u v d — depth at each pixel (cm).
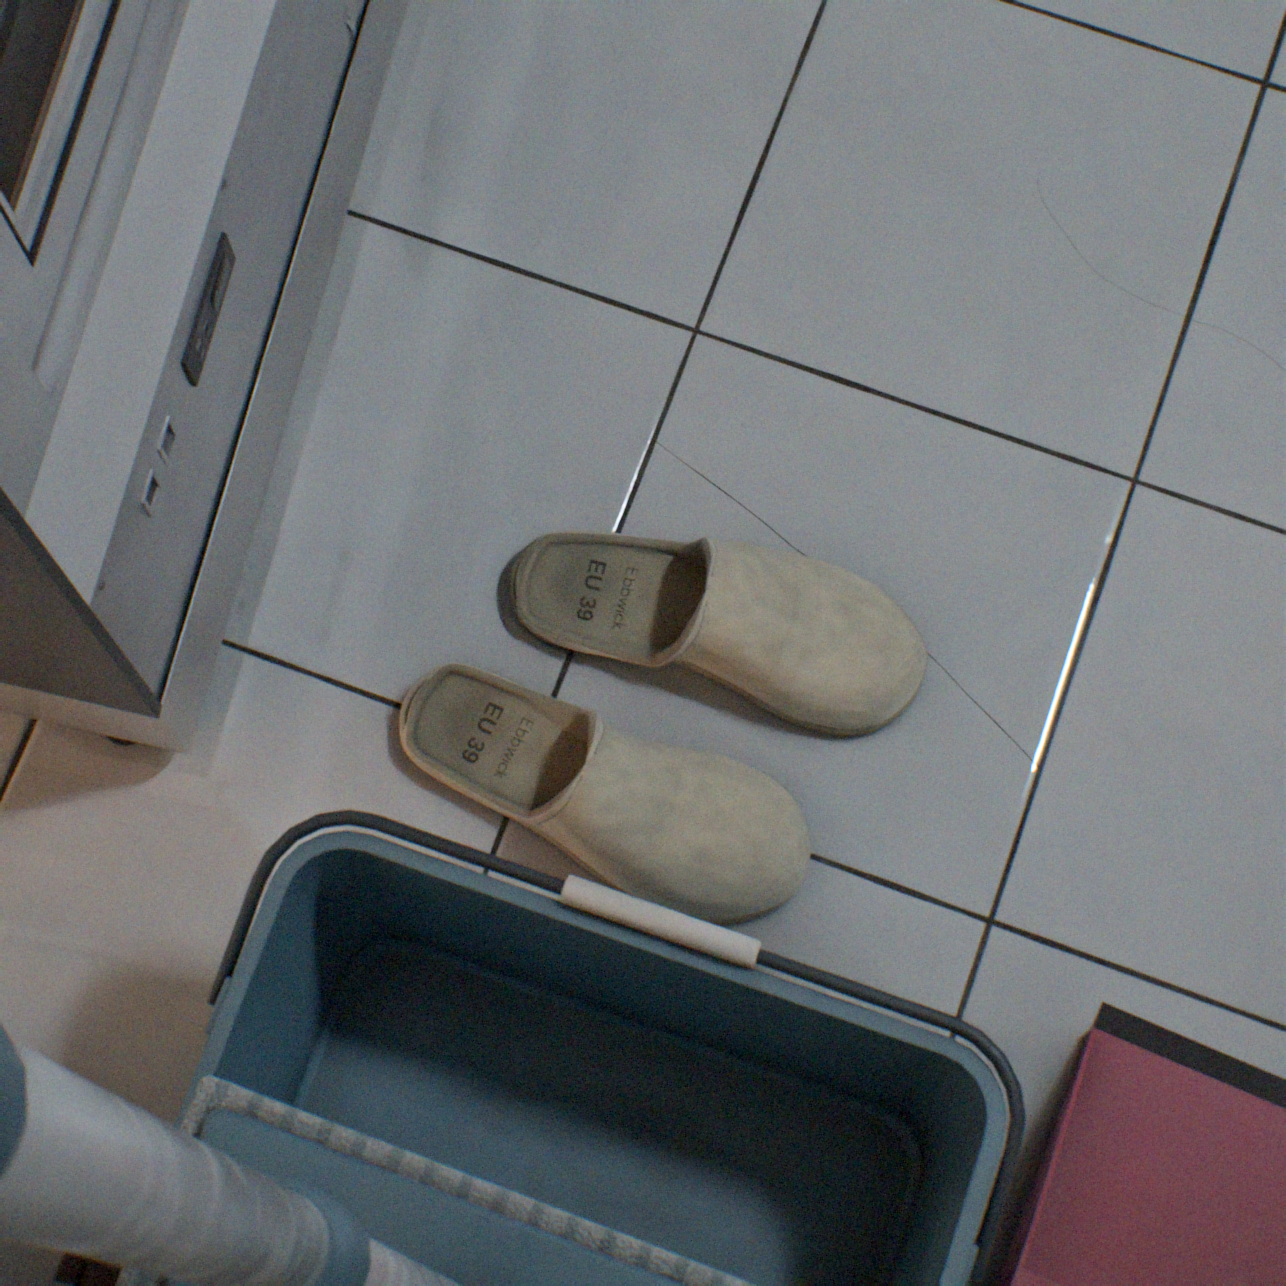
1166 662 177.2
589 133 189.7
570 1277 130.8
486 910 156.0
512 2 193.0
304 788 175.0
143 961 171.5
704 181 188.4
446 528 180.5
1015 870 172.9
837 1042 155.6
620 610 176.9
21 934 172.1
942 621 178.2
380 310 185.5
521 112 190.2
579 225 187.4
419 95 190.7
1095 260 186.3
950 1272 145.6
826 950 171.4
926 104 190.2
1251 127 189.4
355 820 152.8
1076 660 177.3
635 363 184.2
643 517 180.7
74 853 173.8
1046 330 184.7
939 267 186.2
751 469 181.7
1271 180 188.1
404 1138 167.6
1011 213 187.5
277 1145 132.9
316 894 157.9
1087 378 183.6
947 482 181.3
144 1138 43.6
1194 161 188.6
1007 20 192.2
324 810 174.5
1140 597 178.6
